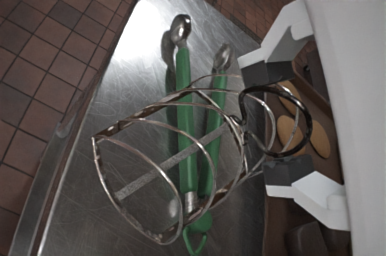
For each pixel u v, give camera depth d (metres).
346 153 0.088
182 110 0.357
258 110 0.508
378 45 0.072
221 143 0.410
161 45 0.414
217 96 0.407
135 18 0.402
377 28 0.071
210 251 0.324
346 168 0.089
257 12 3.129
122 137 0.312
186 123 0.346
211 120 0.389
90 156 0.279
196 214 0.221
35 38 1.281
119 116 0.320
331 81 0.087
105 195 0.273
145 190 0.304
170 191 0.324
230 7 2.734
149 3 0.437
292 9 0.100
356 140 0.083
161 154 0.337
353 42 0.078
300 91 0.651
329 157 0.617
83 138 0.282
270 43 0.113
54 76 1.284
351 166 0.087
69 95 1.295
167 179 0.125
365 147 0.081
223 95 0.408
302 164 0.126
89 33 1.511
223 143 0.413
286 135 0.505
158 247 0.286
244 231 0.370
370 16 0.071
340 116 0.087
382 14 0.069
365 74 0.077
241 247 0.356
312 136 0.582
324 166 0.583
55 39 1.356
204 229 0.296
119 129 0.214
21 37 1.233
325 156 0.591
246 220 0.381
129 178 0.298
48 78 1.255
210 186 0.329
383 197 0.079
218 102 0.399
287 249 0.400
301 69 3.247
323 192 0.115
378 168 0.079
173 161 0.222
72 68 1.360
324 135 0.613
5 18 1.210
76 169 0.265
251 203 0.400
